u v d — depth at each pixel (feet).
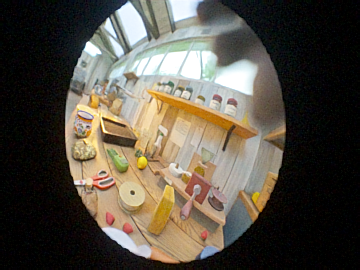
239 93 1.604
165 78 2.947
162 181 1.105
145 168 1.345
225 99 1.762
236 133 1.445
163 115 2.579
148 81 3.489
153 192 0.948
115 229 0.332
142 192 0.727
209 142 1.762
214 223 0.654
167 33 4.045
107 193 0.546
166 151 2.249
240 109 1.543
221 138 1.649
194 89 2.238
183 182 1.116
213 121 1.686
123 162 0.934
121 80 5.855
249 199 0.826
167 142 2.296
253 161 1.201
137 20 4.262
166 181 1.076
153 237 0.436
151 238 0.421
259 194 0.655
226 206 1.249
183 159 1.969
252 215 0.518
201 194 0.811
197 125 1.985
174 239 0.483
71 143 0.567
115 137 1.353
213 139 1.732
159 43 4.093
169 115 2.464
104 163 0.827
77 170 0.441
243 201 0.868
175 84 2.627
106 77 11.315
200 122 1.963
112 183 0.652
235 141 1.485
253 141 1.281
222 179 1.448
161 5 2.804
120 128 1.904
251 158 1.238
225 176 1.433
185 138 2.061
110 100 3.971
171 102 2.195
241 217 0.704
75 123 0.669
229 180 1.372
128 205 0.512
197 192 0.757
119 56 9.670
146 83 3.526
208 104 1.953
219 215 0.682
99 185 0.521
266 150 1.083
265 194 0.538
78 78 6.888
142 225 0.493
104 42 9.004
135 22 4.469
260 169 1.079
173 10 2.917
